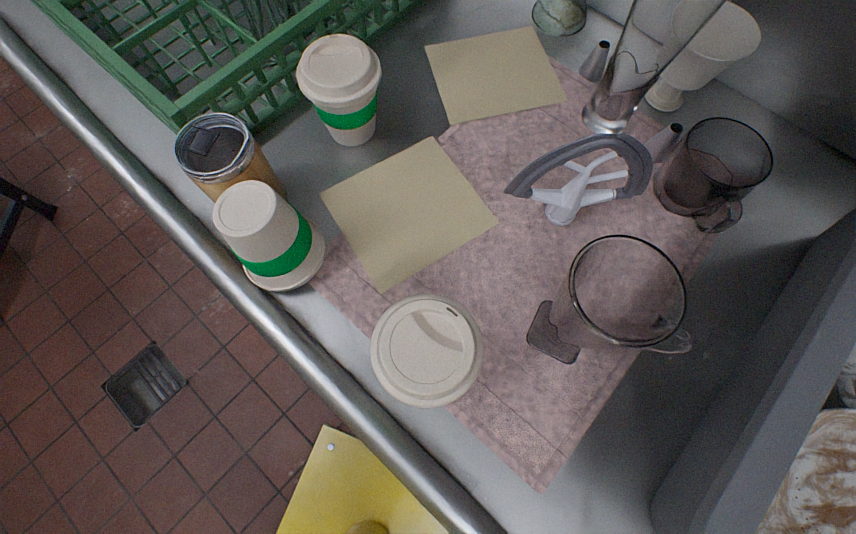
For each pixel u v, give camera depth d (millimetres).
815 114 524
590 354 434
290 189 511
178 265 1426
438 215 491
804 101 523
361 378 430
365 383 428
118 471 1194
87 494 1172
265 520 1150
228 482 1184
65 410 1254
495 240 482
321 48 450
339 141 526
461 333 329
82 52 593
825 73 488
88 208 1506
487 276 466
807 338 285
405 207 495
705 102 562
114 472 1193
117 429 1235
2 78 1730
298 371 415
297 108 557
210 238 469
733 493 247
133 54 575
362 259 471
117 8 626
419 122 548
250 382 1286
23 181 1547
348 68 435
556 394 420
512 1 632
